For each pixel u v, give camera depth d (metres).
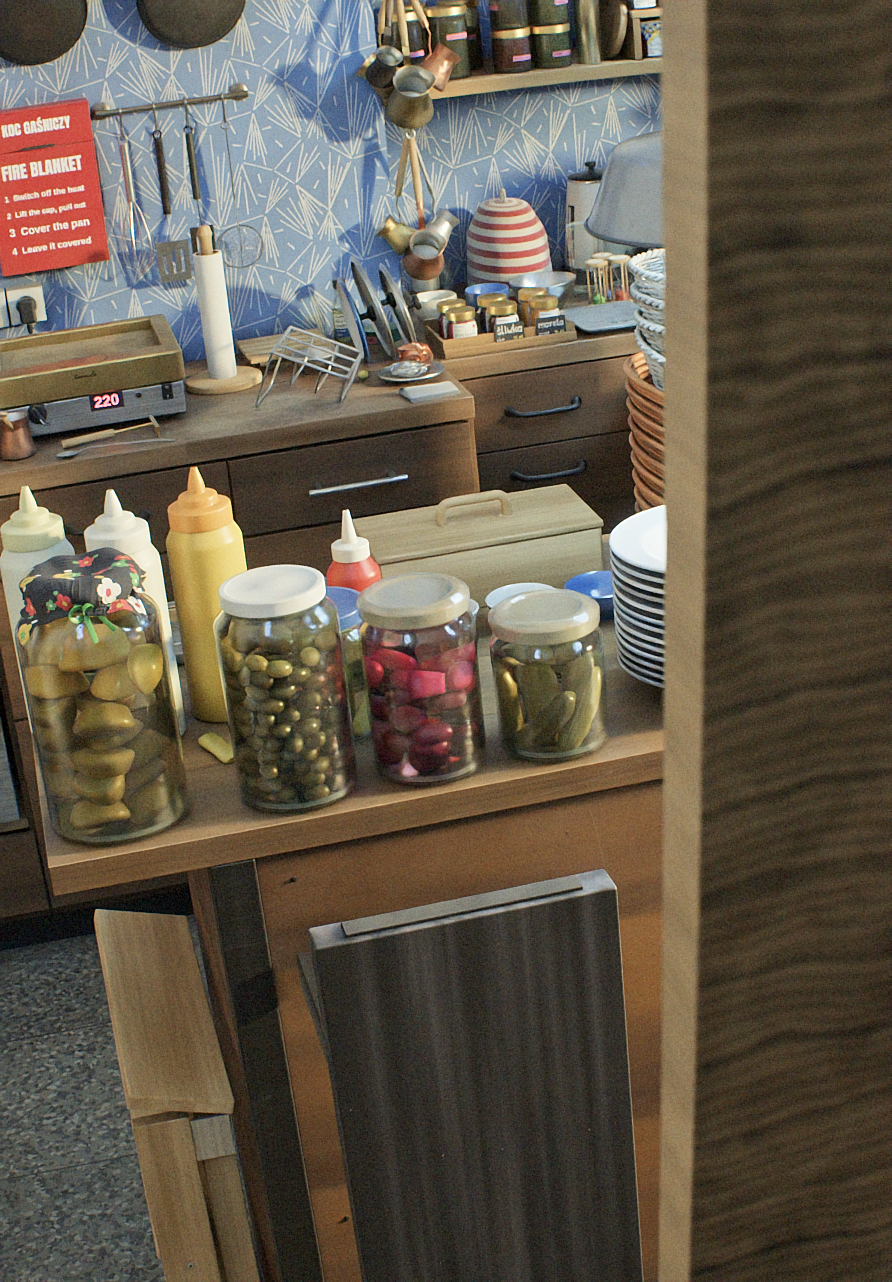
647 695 2.164
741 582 0.545
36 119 3.636
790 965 0.622
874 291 0.510
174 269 3.860
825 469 0.534
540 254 4.093
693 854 0.594
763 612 0.552
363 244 3.935
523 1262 1.997
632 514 3.945
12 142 3.639
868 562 0.552
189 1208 2.222
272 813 1.987
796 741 0.577
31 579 1.897
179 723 2.163
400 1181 1.925
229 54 3.744
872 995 0.639
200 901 2.406
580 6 3.906
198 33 3.667
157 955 2.455
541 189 4.314
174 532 2.134
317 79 3.802
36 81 3.673
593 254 4.040
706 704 0.562
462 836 2.027
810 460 0.531
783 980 0.625
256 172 3.835
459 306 3.804
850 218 0.498
